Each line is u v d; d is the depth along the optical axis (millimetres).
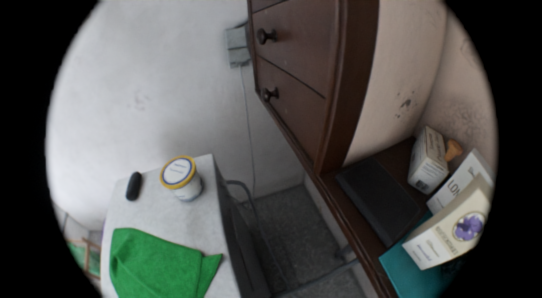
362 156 292
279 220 1185
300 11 180
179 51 491
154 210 381
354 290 698
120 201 389
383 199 208
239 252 452
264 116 841
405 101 229
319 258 930
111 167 657
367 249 172
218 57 570
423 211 190
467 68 124
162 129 676
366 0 98
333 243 1001
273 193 1375
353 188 231
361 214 215
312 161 306
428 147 206
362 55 145
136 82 485
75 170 512
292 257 956
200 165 517
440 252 90
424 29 129
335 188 257
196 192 410
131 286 188
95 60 314
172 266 260
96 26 223
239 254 438
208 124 758
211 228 355
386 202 203
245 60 513
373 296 556
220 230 352
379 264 150
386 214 188
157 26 384
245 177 1115
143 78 491
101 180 667
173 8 364
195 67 562
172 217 370
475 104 132
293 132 363
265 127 891
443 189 158
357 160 294
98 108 444
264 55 406
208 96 667
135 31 350
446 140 238
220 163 953
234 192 1192
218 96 685
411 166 256
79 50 227
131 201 395
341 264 869
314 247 998
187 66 545
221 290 239
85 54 262
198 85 617
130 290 178
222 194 541
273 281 829
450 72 176
